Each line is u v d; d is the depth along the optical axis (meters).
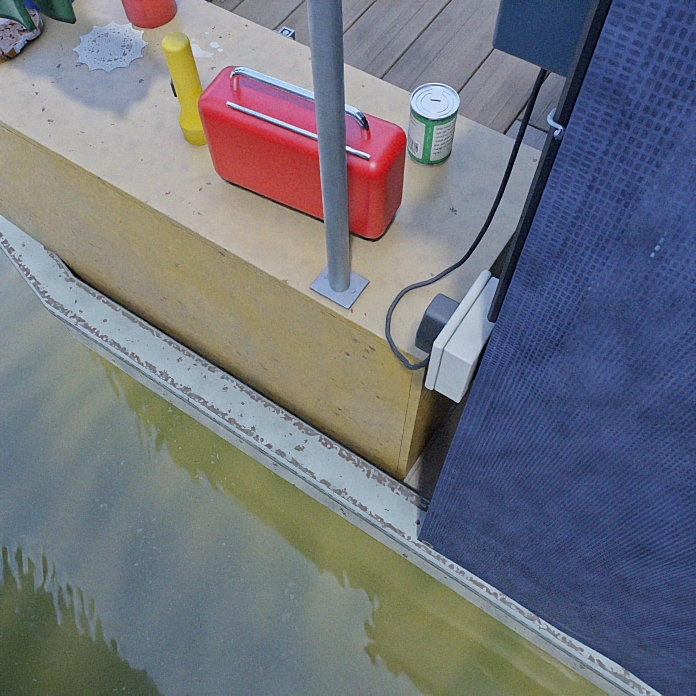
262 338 1.103
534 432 0.575
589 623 0.913
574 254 0.375
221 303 1.085
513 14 0.511
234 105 0.800
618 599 0.768
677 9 0.244
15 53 1.077
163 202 0.941
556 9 0.488
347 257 0.804
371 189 0.792
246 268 0.913
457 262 0.831
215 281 1.022
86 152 0.987
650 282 0.356
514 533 0.837
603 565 0.713
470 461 0.715
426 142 0.918
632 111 0.286
